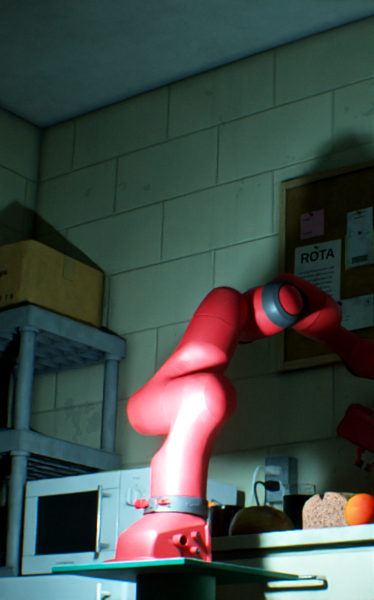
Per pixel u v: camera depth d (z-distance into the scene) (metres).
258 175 3.473
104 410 3.501
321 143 3.371
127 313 3.629
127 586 2.672
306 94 3.449
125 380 3.565
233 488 3.095
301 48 3.505
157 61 3.649
